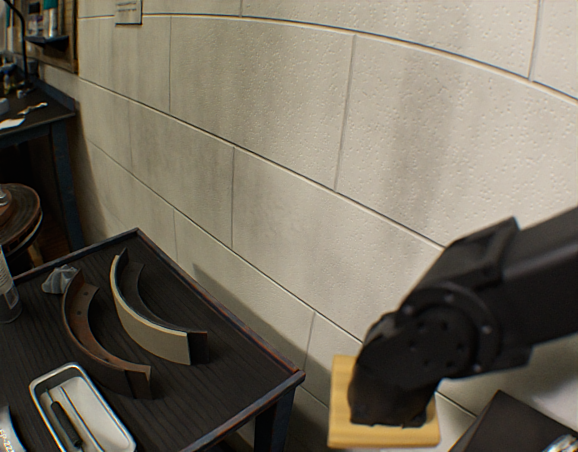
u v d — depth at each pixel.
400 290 0.481
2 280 0.495
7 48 2.447
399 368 0.197
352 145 0.466
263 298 0.709
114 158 1.041
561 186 0.295
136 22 0.732
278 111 0.536
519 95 0.300
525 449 0.221
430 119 0.381
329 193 0.518
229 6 0.533
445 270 0.186
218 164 0.678
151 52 0.732
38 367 0.463
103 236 1.362
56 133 1.169
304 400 0.728
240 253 0.716
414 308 0.189
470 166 0.365
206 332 0.492
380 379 0.209
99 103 1.022
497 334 0.160
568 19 0.233
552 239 0.143
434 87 0.364
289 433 0.826
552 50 0.258
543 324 0.145
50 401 0.417
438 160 0.390
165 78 0.720
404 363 0.193
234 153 0.636
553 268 0.136
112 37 0.851
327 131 0.486
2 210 0.683
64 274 0.602
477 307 0.164
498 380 0.401
